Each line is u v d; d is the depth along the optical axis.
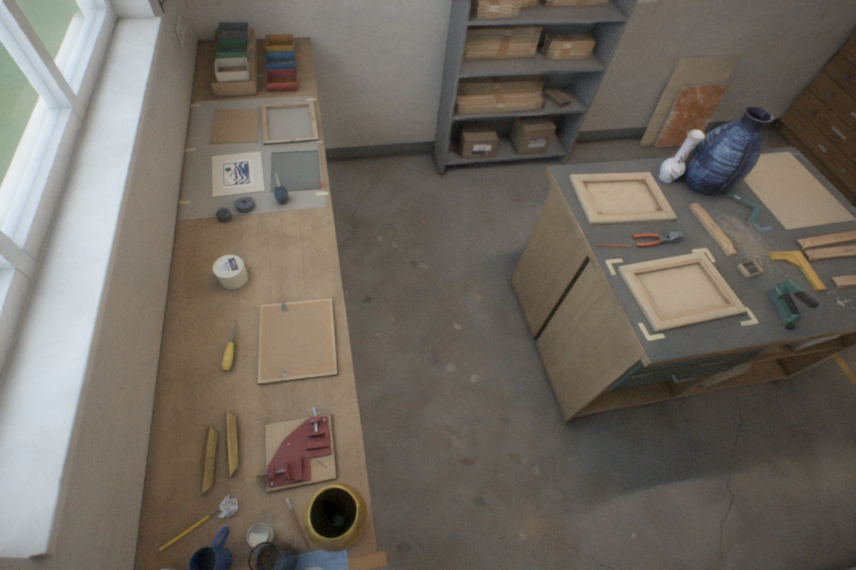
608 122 3.570
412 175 3.303
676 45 3.096
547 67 2.767
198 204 1.810
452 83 2.749
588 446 2.291
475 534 2.031
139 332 1.334
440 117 3.129
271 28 2.494
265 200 1.849
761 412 2.467
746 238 1.936
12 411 0.933
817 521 2.174
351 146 3.278
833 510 2.208
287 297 1.601
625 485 2.199
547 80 3.118
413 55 2.787
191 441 1.307
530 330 2.638
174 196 1.784
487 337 2.598
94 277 1.126
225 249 1.697
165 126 1.786
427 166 3.369
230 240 1.722
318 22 2.516
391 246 2.917
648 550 2.048
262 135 2.071
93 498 1.007
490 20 2.426
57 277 1.118
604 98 3.360
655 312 1.663
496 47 2.715
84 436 1.004
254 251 1.702
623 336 1.749
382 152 3.364
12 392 0.955
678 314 1.666
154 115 1.683
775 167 2.222
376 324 2.590
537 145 3.293
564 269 2.140
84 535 0.959
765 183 2.148
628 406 2.332
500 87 2.944
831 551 2.104
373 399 2.343
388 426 2.271
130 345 1.269
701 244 1.897
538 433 2.309
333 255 1.719
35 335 1.029
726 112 3.731
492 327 2.637
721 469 2.278
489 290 2.782
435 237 2.988
